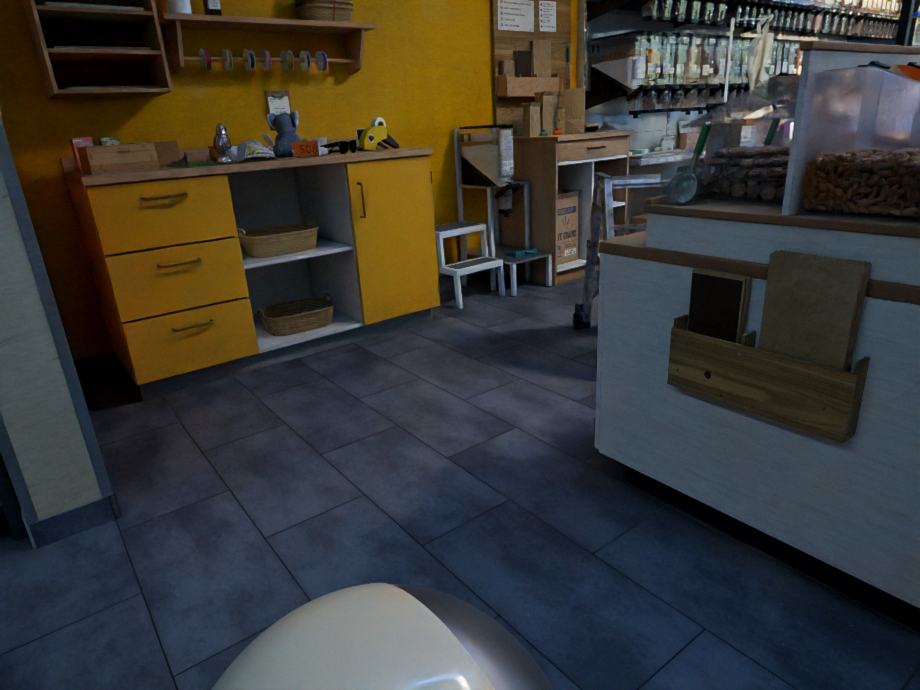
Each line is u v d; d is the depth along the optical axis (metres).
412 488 1.766
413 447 1.990
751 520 1.380
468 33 3.575
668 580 1.363
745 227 1.228
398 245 2.942
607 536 1.517
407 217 2.933
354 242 2.807
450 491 1.741
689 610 1.278
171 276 2.351
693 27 4.705
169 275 2.345
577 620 1.270
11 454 1.512
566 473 1.795
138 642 1.279
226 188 2.393
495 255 3.754
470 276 4.038
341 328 2.886
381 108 3.358
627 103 4.464
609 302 1.555
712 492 1.447
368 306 2.924
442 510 1.657
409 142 3.517
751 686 1.103
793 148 1.117
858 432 1.144
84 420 1.594
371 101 3.312
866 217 1.094
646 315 1.472
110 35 2.526
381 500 1.717
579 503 1.652
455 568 1.438
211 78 2.805
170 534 1.624
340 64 3.157
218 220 2.405
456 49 3.553
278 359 2.782
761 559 1.410
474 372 2.558
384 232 2.876
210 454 2.022
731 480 1.396
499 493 1.718
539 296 3.595
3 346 1.449
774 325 1.188
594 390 2.325
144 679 1.190
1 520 1.729
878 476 1.135
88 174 2.224
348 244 2.853
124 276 2.252
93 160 2.176
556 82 3.932
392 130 3.432
